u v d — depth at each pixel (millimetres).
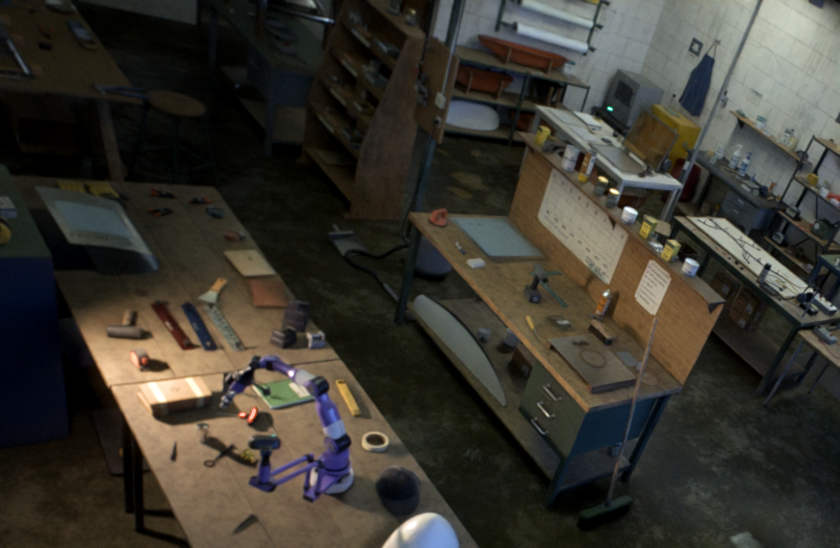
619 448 4579
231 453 2656
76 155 4863
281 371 2546
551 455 4361
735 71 8783
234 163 5672
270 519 2516
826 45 7963
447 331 4737
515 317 4107
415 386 4566
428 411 4440
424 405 4466
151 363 2817
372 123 5359
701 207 9512
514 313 4135
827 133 8153
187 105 4871
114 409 3466
